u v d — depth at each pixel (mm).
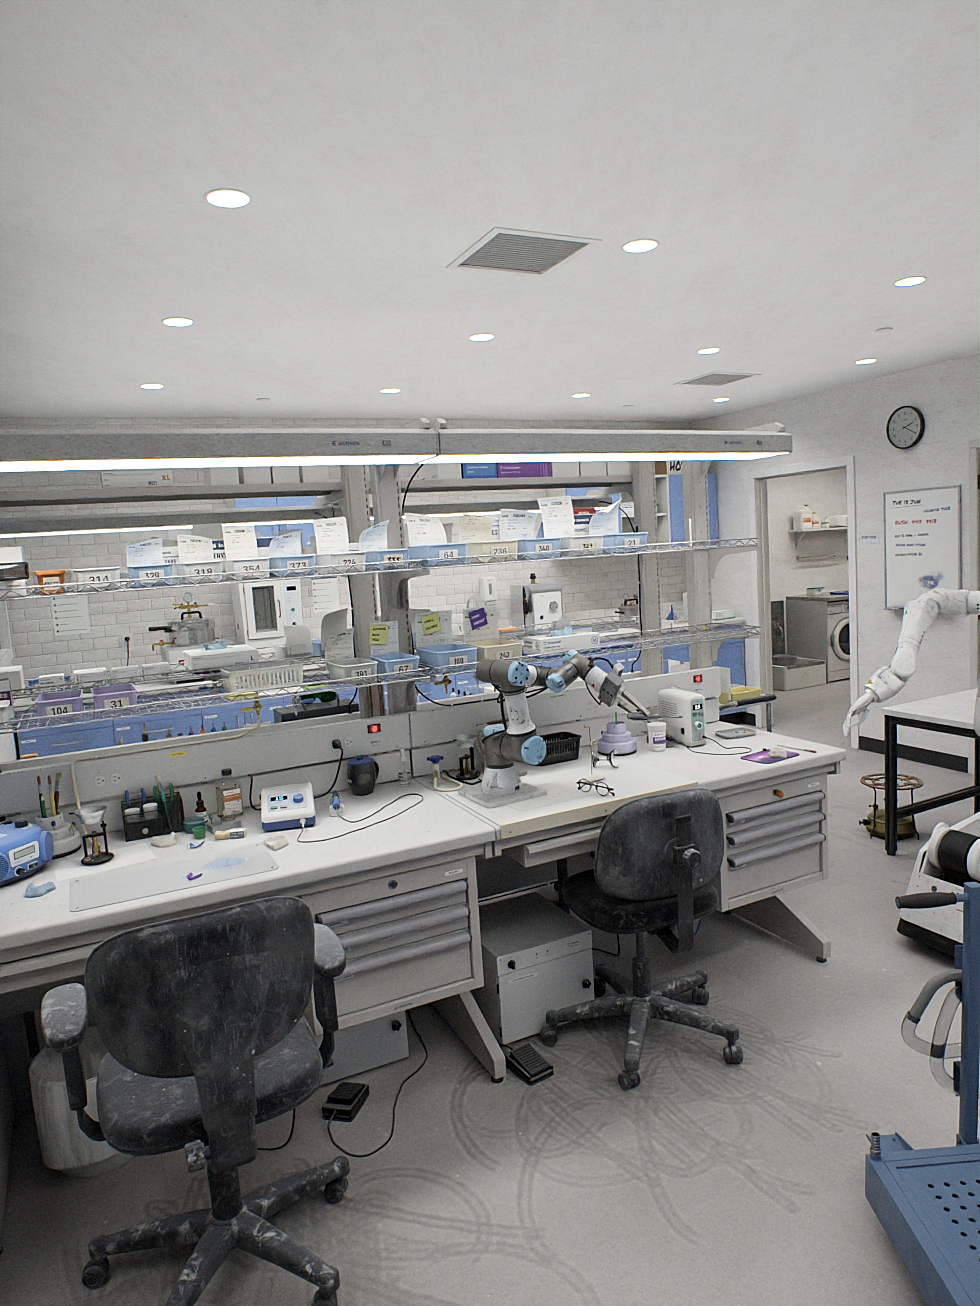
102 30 1541
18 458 2028
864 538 6033
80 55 1613
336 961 1901
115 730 5106
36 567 5373
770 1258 1897
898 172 2407
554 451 2675
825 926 3510
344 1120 2474
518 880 3252
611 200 2509
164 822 2745
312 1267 1820
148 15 1510
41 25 1511
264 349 4019
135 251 2658
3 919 1982
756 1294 1806
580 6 1572
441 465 3470
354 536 3259
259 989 1654
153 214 2388
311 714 3352
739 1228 1990
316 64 1708
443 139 2067
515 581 6896
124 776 2597
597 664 6598
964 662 5439
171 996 1581
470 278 3164
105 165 2072
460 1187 2184
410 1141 2372
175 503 5714
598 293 3457
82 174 2109
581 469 3763
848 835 4534
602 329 4054
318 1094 2609
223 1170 1667
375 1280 1907
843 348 4789
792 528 9402
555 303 3565
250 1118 1657
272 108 1867
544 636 3024
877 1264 1857
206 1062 1599
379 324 3719
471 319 3735
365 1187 2203
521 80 1821
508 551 2846
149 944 1564
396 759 3001
